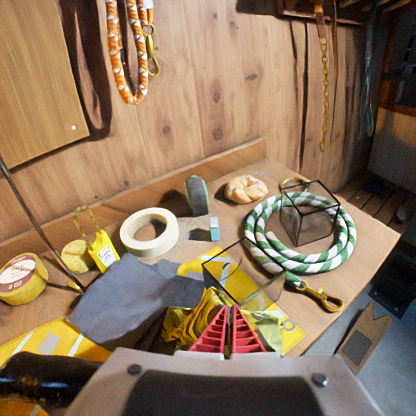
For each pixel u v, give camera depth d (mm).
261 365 80
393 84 919
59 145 376
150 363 83
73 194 446
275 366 78
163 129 494
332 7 494
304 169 842
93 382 68
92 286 318
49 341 260
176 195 547
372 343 762
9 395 140
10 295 294
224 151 584
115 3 283
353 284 289
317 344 849
